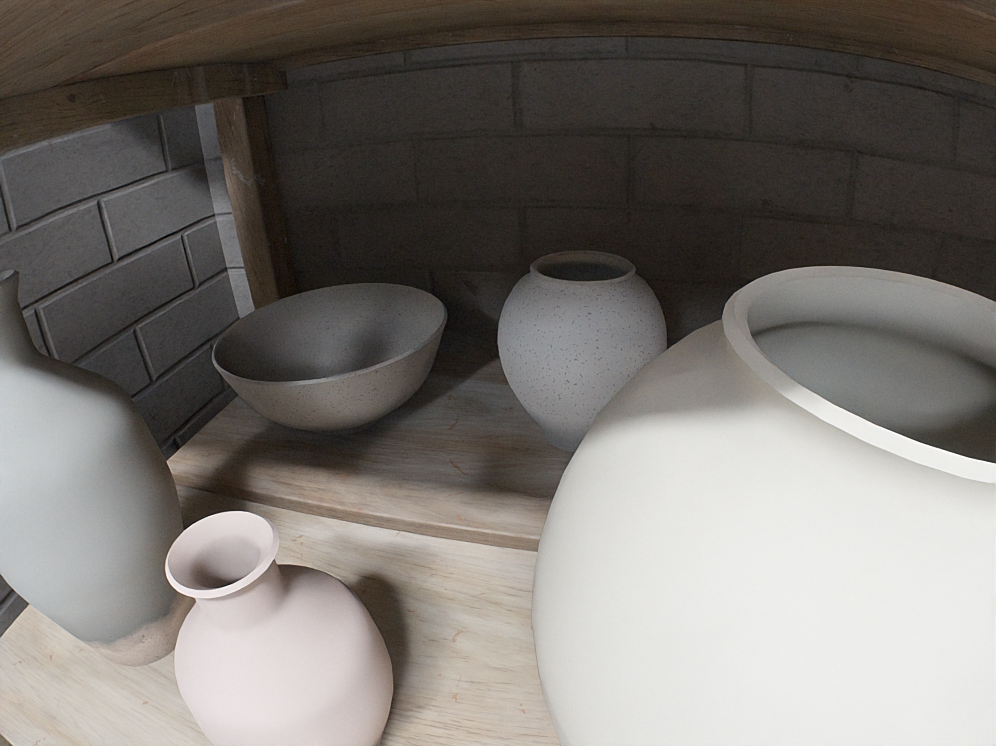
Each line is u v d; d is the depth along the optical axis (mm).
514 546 391
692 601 98
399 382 452
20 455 200
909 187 450
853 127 442
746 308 137
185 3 185
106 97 333
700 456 114
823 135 455
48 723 235
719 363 131
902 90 407
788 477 99
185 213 614
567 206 560
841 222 490
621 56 471
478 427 505
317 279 678
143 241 555
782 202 499
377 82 538
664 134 499
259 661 176
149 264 569
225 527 193
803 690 79
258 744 172
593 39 470
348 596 218
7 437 200
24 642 286
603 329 378
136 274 551
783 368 218
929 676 69
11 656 273
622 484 127
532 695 275
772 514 96
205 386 683
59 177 429
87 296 488
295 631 187
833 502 91
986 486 72
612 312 380
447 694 279
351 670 192
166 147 564
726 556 97
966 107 390
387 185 595
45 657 279
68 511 213
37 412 212
